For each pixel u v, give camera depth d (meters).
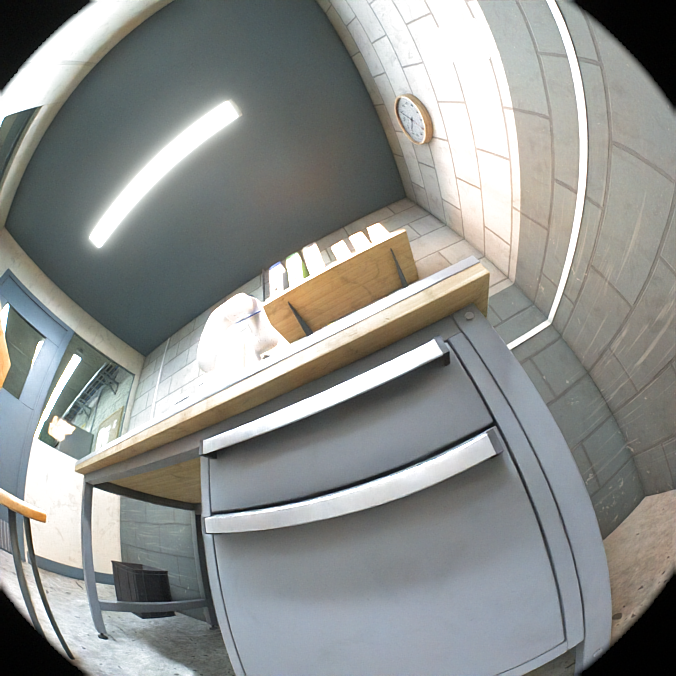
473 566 0.147
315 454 0.287
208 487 0.320
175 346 2.090
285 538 0.237
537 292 0.827
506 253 0.937
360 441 0.274
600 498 0.380
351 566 0.193
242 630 0.164
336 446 0.283
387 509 0.218
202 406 0.372
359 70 0.986
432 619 0.126
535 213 0.620
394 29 0.471
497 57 0.280
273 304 1.182
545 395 0.691
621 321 0.397
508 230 0.835
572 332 0.674
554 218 0.539
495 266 1.087
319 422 0.310
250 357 0.859
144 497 0.747
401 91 0.849
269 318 1.239
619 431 0.446
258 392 0.353
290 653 0.133
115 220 1.212
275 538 0.240
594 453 0.479
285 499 0.268
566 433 0.581
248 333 1.643
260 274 2.044
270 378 0.340
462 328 0.300
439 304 0.302
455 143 0.810
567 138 0.301
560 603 0.070
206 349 0.659
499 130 0.527
